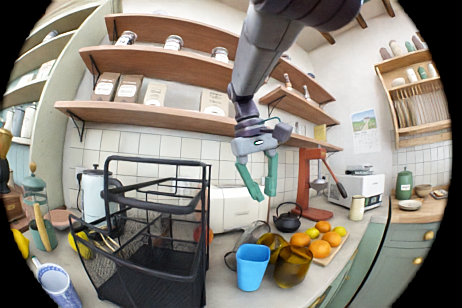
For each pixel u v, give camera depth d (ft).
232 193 1.651
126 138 1.730
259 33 0.282
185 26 1.703
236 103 0.856
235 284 0.694
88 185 0.907
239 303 0.501
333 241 0.907
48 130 0.783
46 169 0.758
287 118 3.295
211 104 2.035
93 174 0.958
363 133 2.885
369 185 1.593
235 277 0.775
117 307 0.239
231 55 2.505
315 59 4.415
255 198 0.869
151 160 0.325
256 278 0.604
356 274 1.043
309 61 4.587
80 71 1.232
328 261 0.709
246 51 0.446
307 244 1.023
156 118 1.550
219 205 1.530
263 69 0.486
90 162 1.434
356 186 1.809
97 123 1.576
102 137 1.555
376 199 1.514
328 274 0.586
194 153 2.157
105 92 1.331
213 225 1.474
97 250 0.286
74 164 1.288
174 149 2.032
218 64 1.744
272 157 0.896
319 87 3.165
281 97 2.516
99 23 1.047
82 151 1.378
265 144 0.835
